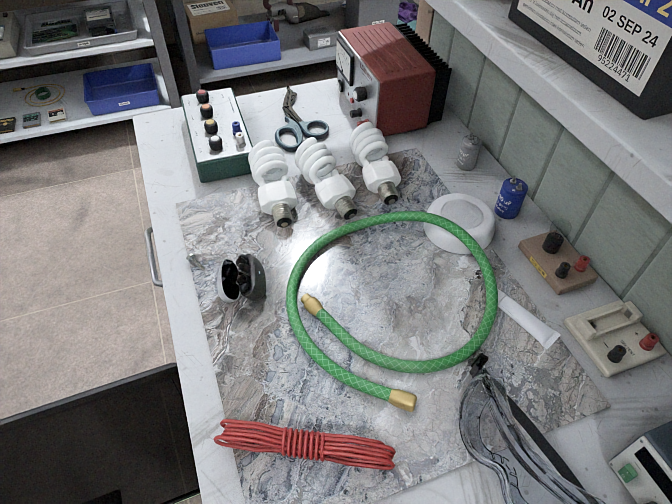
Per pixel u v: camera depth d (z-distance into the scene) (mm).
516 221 731
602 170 622
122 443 884
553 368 574
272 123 881
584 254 690
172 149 831
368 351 570
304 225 717
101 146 2110
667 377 572
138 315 1566
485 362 548
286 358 579
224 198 751
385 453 483
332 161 741
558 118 345
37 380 1422
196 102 842
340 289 644
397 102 803
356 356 582
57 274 1668
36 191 1928
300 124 863
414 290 644
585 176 651
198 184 776
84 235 1782
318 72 2507
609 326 604
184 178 785
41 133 1932
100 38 1776
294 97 925
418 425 530
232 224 717
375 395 539
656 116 315
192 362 579
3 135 1909
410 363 561
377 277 657
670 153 294
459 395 552
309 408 541
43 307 1582
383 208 740
